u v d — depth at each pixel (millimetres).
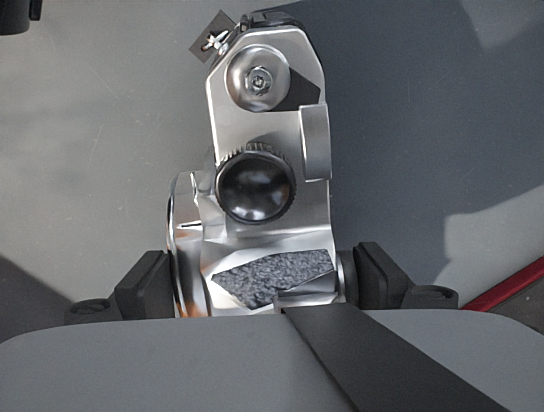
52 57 188
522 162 215
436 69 196
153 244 224
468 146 211
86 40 186
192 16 184
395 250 231
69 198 213
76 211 216
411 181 216
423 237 228
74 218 217
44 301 235
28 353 78
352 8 185
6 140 201
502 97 202
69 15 182
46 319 239
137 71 192
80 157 206
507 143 211
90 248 224
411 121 205
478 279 240
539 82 200
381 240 228
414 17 188
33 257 224
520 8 188
